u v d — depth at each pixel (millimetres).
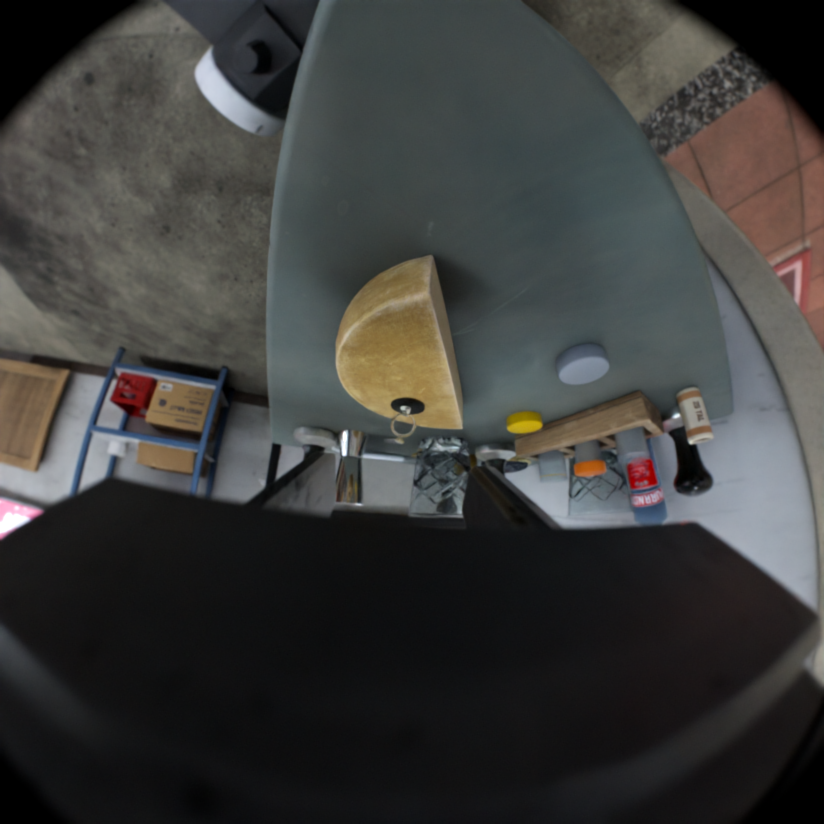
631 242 70
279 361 170
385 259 96
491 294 111
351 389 157
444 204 72
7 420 690
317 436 302
